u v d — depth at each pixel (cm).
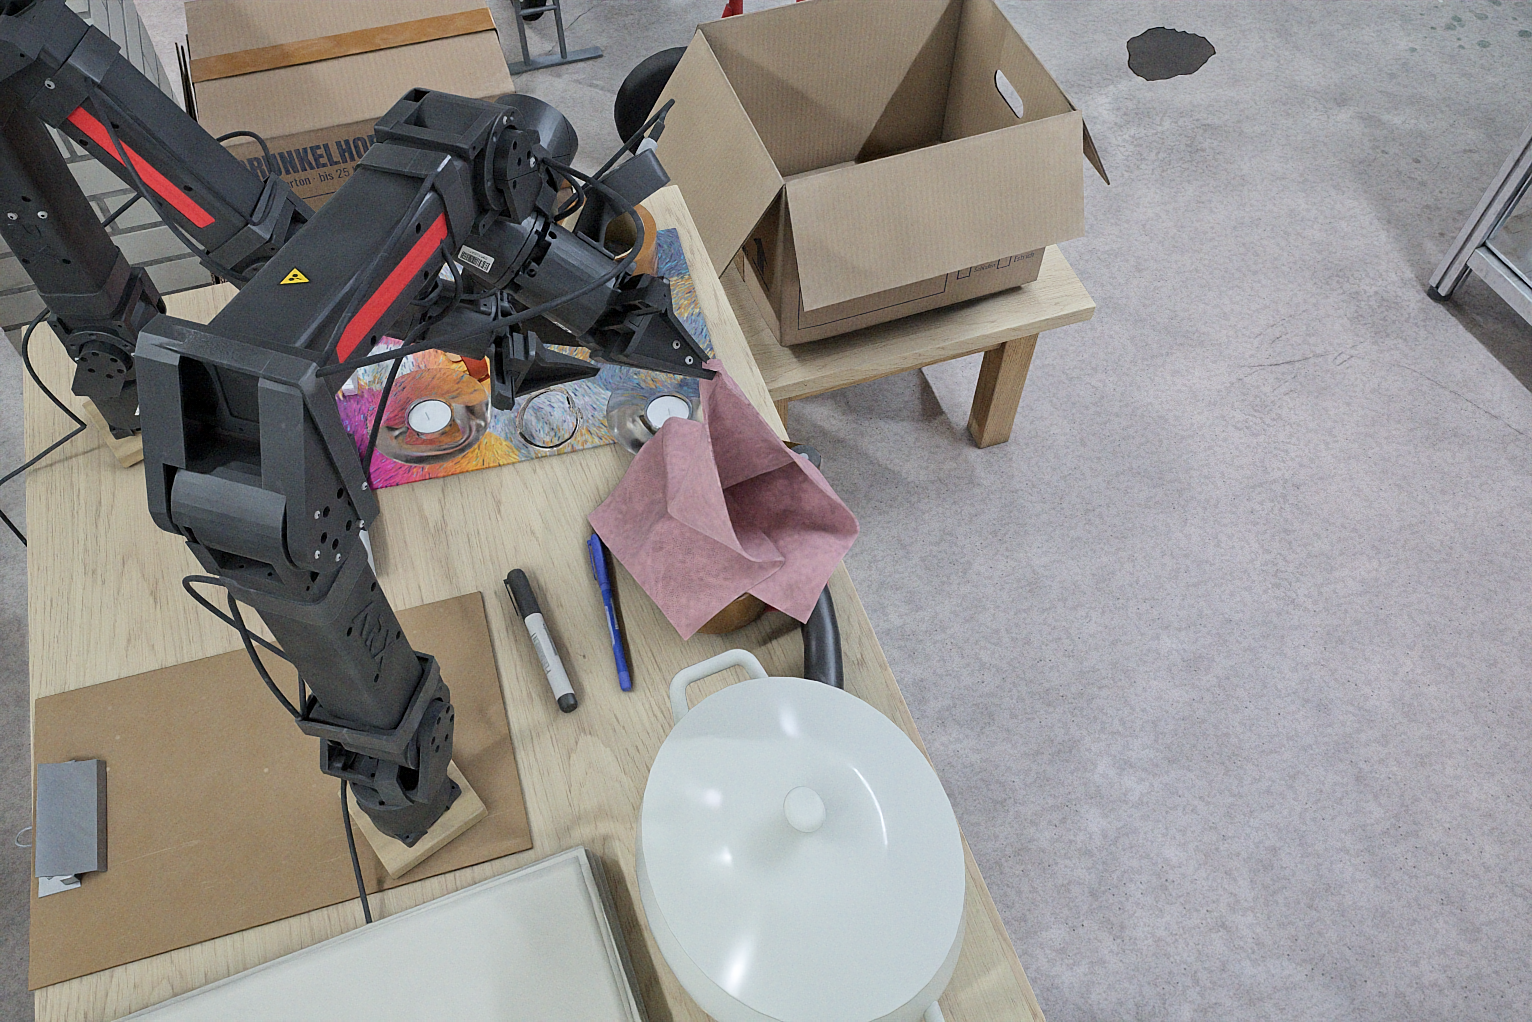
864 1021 75.2
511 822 94.2
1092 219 246.3
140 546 107.8
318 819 94.2
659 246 128.1
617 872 92.5
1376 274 238.5
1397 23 281.4
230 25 173.8
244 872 92.0
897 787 81.5
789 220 156.1
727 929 76.8
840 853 77.7
